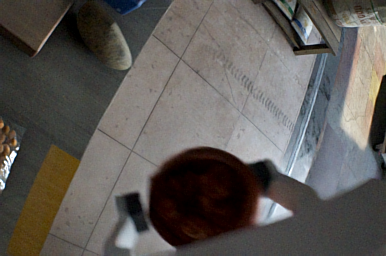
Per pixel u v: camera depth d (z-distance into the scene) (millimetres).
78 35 375
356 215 137
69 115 375
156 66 1333
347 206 142
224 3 1560
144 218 161
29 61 337
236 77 1627
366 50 2834
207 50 1501
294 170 1997
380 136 3176
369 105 2879
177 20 1386
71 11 366
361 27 2766
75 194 1129
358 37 2694
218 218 186
